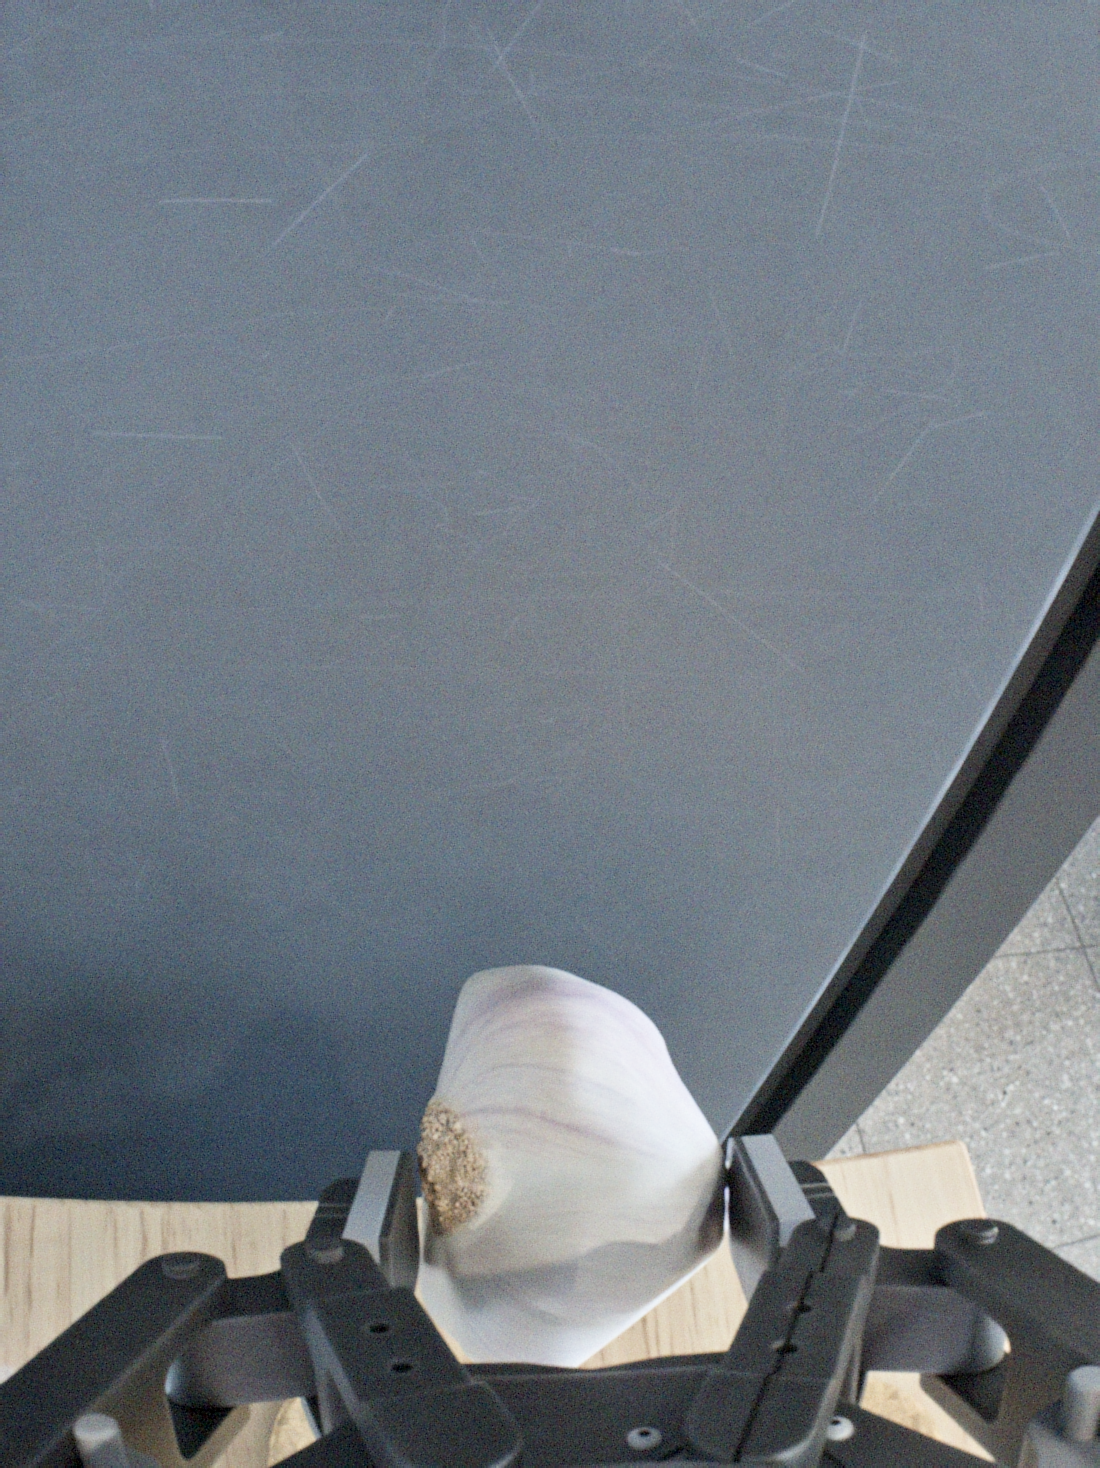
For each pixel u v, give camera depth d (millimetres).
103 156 168
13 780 276
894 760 317
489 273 197
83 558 230
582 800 311
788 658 281
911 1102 1358
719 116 179
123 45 154
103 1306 131
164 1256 144
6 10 145
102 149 167
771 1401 100
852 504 247
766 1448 92
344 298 196
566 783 305
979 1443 129
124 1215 290
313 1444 107
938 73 174
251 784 289
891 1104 1353
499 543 243
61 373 197
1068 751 327
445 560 245
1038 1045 1428
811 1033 465
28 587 233
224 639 252
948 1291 141
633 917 358
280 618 250
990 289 209
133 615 243
